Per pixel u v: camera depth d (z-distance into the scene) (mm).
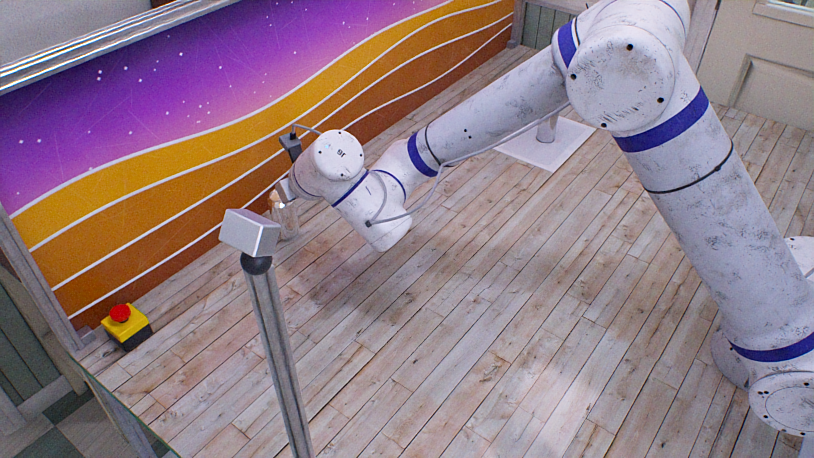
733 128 1921
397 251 1499
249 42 1342
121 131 1178
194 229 1437
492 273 1441
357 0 1569
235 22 1290
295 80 1506
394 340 1292
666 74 726
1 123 994
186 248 1440
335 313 1349
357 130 1800
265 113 1470
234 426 1140
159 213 1334
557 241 1524
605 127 801
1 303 1724
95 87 1099
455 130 1123
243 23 1307
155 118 1227
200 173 1382
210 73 1291
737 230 837
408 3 1748
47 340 1798
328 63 1578
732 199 822
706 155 798
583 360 1251
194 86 1272
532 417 1152
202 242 1475
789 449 1099
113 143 1174
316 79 1566
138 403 1178
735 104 2125
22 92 1001
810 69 1914
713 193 817
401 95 1912
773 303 881
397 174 1222
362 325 1323
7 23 1447
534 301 1374
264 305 549
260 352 1270
